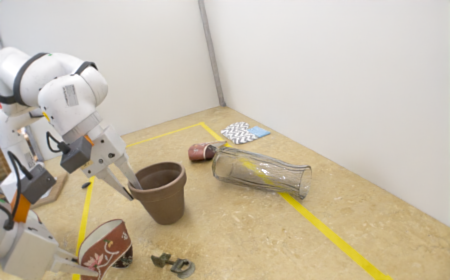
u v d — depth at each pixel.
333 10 0.427
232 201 0.524
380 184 0.448
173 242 0.442
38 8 0.848
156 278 0.370
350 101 0.468
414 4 0.278
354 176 0.504
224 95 1.186
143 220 0.519
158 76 1.101
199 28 1.095
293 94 0.654
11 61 0.410
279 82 0.700
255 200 0.511
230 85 1.072
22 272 0.236
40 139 1.000
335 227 0.392
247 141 0.777
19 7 0.818
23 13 0.831
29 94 0.391
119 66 1.033
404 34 0.312
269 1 0.608
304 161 0.607
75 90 0.382
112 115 1.083
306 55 0.551
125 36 1.004
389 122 0.391
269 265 0.355
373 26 0.359
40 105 0.368
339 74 0.473
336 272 0.314
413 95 0.331
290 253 0.367
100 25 0.956
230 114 1.072
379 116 0.409
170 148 0.860
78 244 0.474
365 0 0.353
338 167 0.550
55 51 0.924
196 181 0.628
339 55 0.456
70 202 0.643
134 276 0.380
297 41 0.563
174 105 1.163
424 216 0.350
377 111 0.410
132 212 0.553
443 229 0.313
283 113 0.734
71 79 0.384
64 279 0.386
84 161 0.342
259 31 0.708
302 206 0.461
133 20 0.994
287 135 0.751
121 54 1.021
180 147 0.850
